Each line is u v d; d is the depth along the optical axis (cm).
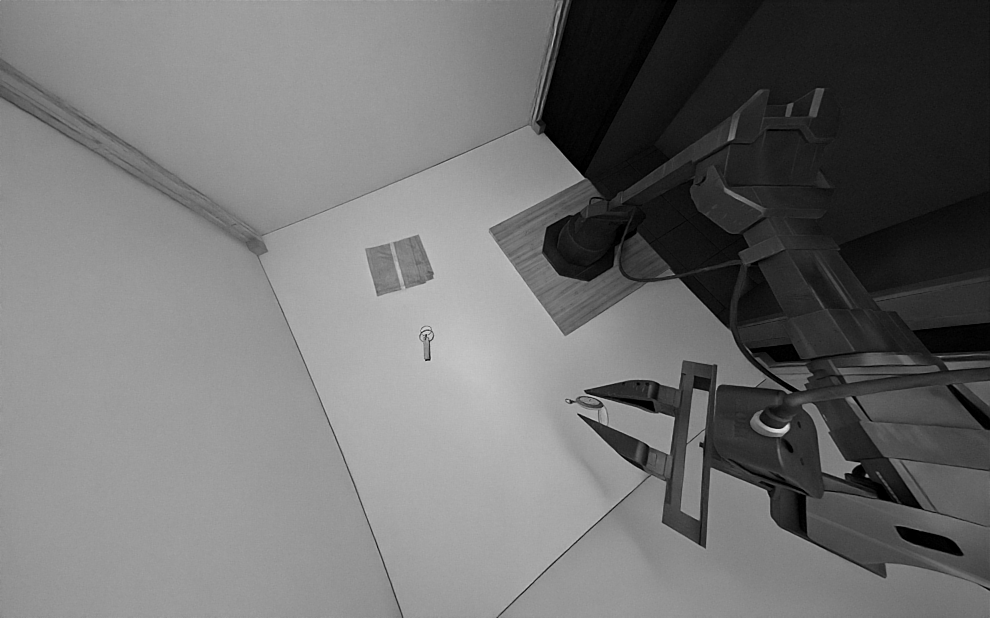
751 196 22.9
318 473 42.9
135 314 31.4
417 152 69.6
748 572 31.1
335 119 53.6
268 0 38.6
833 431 20.1
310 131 53.0
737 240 163.7
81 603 19.2
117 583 20.7
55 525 19.8
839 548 15.6
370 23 45.3
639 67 107.0
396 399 54.8
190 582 23.8
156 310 33.8
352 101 52.6
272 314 55.7
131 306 31.6
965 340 66.0
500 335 60.4
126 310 30.9
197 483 27.6
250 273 57.0
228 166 51.1
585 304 62.2
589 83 100.3
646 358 60.2
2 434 20.1
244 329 45.5
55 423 22.1
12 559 18.1
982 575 13.6
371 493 49.3
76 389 24.0
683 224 166.2
